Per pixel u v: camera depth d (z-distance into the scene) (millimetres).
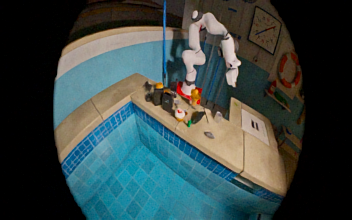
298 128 1250
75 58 396
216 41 1743
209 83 2236
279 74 1228
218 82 2106
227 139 546
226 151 488
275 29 967
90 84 576
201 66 2157
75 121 433
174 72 1786
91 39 456
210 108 2203
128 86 772
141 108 679
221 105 2309
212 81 2174
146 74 1141
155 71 1277
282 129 1545
